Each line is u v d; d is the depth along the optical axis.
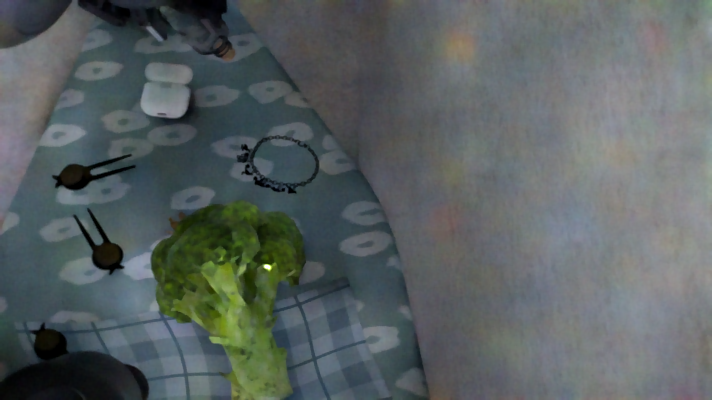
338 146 1.298
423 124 1.309
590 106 0.717
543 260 0.875
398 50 1.413
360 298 1.203
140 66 1.352
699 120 0.556
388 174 1.643
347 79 1.824
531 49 0.831
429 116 1.266
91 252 1.229
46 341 1.170
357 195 1.265
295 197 1.263
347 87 1.839
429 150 1.294
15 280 1.212
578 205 0.769
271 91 1.334
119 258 1.218
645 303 0.666
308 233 1.241
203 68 1.351
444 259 1.292
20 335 1.180
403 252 1.599
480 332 1.147
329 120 1.897
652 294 0.652
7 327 1.185
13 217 1.250
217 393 1.149
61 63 1.699
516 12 0.857
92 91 1.334
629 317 0.697
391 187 1.631
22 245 1.233
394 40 1.432
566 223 0.802
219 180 1.274
